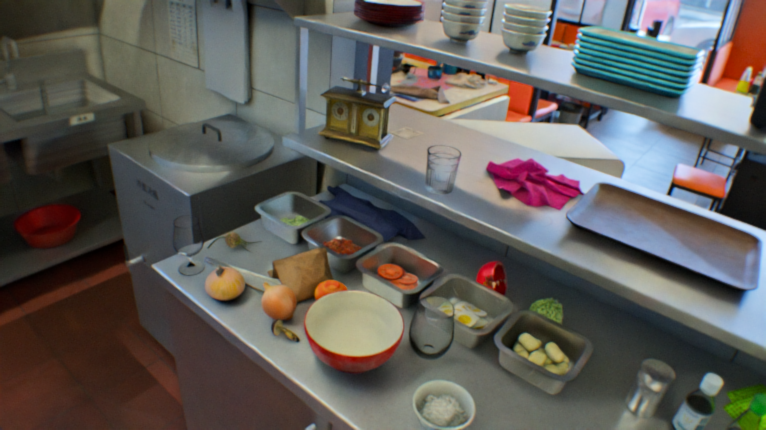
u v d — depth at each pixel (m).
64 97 2.433
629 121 5.551
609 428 0.928
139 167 1.574
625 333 1.172
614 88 1.022
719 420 0.955
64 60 2.470
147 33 2.272
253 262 1.294
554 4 3.447
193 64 2.102
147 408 1.810
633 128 5.336
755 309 0.984
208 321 1.132
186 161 1.554
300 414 1.043
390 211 1.583
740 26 5.900
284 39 1.715
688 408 0.890
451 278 1.199
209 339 1.211
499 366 1.051
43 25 2.365
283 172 1.679
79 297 2.291
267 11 1.723
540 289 1.299
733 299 1.009
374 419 0.910
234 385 1.207
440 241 1.461
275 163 1.655
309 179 1.792
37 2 2.304
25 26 2.302
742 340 0.906
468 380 1.011
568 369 1.033
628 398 0.971
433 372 1.022
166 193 1.507
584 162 1.940
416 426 0.904
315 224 1.355
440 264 1.243
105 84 2.418
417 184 1.351
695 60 0.971
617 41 1.022
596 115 5.282
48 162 2.083
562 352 1.067
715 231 1.261
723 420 0.955
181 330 1.307
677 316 0.974
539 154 1.624
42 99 2.286
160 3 2.128
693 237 1.222
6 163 1.956
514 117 3.713
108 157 2.895
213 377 1.274
